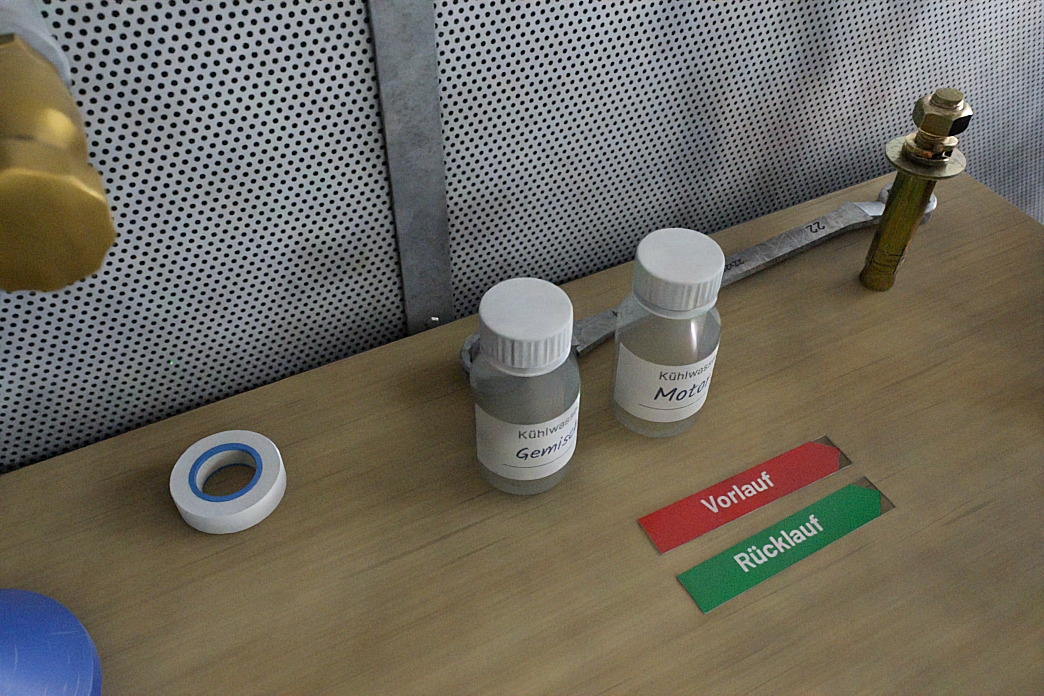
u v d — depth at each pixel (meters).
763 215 0.572
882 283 0.505
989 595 0.373
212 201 0.381
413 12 0.363
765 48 0.475
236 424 0.436
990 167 0.665
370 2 0.352
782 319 0.492
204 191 0.376
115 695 0.341
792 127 0.528
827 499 0.406
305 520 0.397
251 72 0.351
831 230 0.522
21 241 0.193
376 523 0.396
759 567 0.381
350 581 0.376
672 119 0.477
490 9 0.382
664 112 0.471
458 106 0.407
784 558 0.384
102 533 0.392
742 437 0.432
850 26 0.494
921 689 0.344
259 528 0.394
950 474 0.417
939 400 0.450
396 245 0.445
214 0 0.327
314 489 0.409
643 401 0.412
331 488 0.409
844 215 0.530
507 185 0.453
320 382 0.456
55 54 0.246
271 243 0.409
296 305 0.440
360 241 0.432
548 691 0.343
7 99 0.207
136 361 0.417
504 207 0.462
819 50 0.495
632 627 0.362
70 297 0.379
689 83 0.465
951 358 0.471
